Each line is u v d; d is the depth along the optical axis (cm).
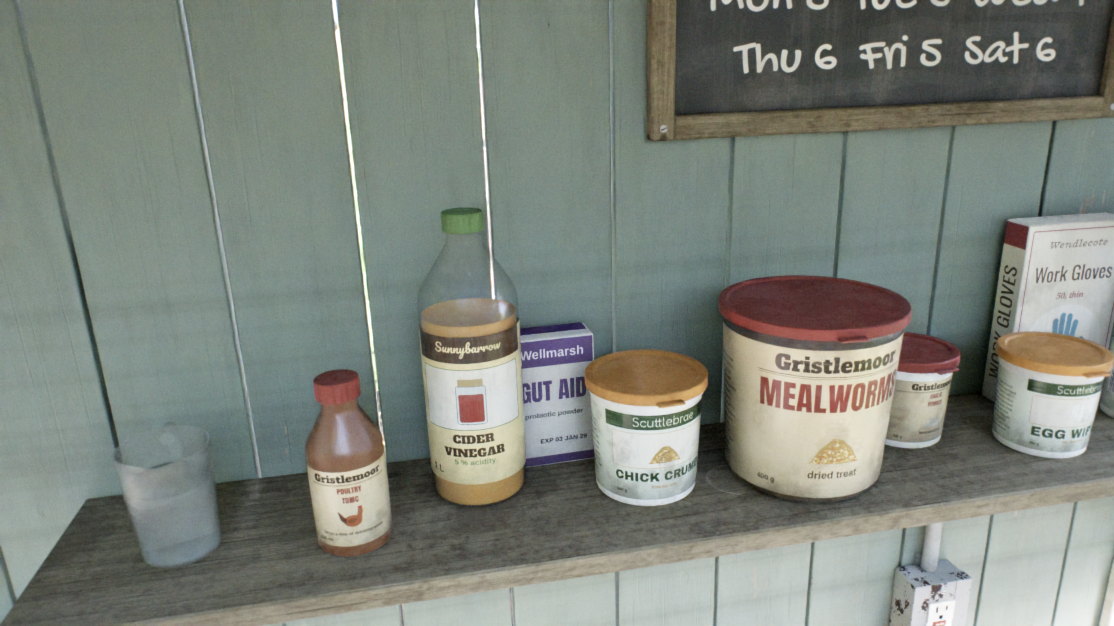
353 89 68.5
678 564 90.5
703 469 76.2
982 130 81.7
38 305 68.7
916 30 76.0
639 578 90.0
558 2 69.7
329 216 71.3
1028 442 76.6
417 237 73.4
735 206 78.8
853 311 68.2
